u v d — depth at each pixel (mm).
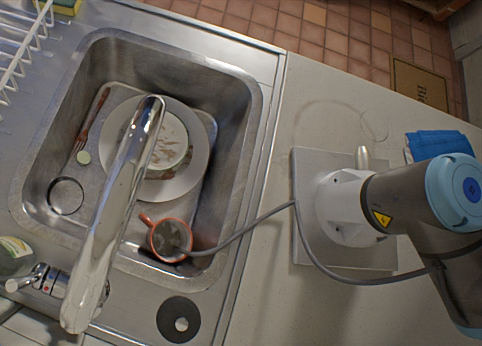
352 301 413
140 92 722
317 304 414
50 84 544
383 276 425
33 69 552
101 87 724
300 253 429
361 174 406
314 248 431
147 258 513
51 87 542
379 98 537
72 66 555
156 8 600
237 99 591
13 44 571
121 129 676
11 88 520
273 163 491
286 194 473
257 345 395
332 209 416
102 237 160
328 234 433
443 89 1562
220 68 558
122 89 725
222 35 586
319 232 439
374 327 398
